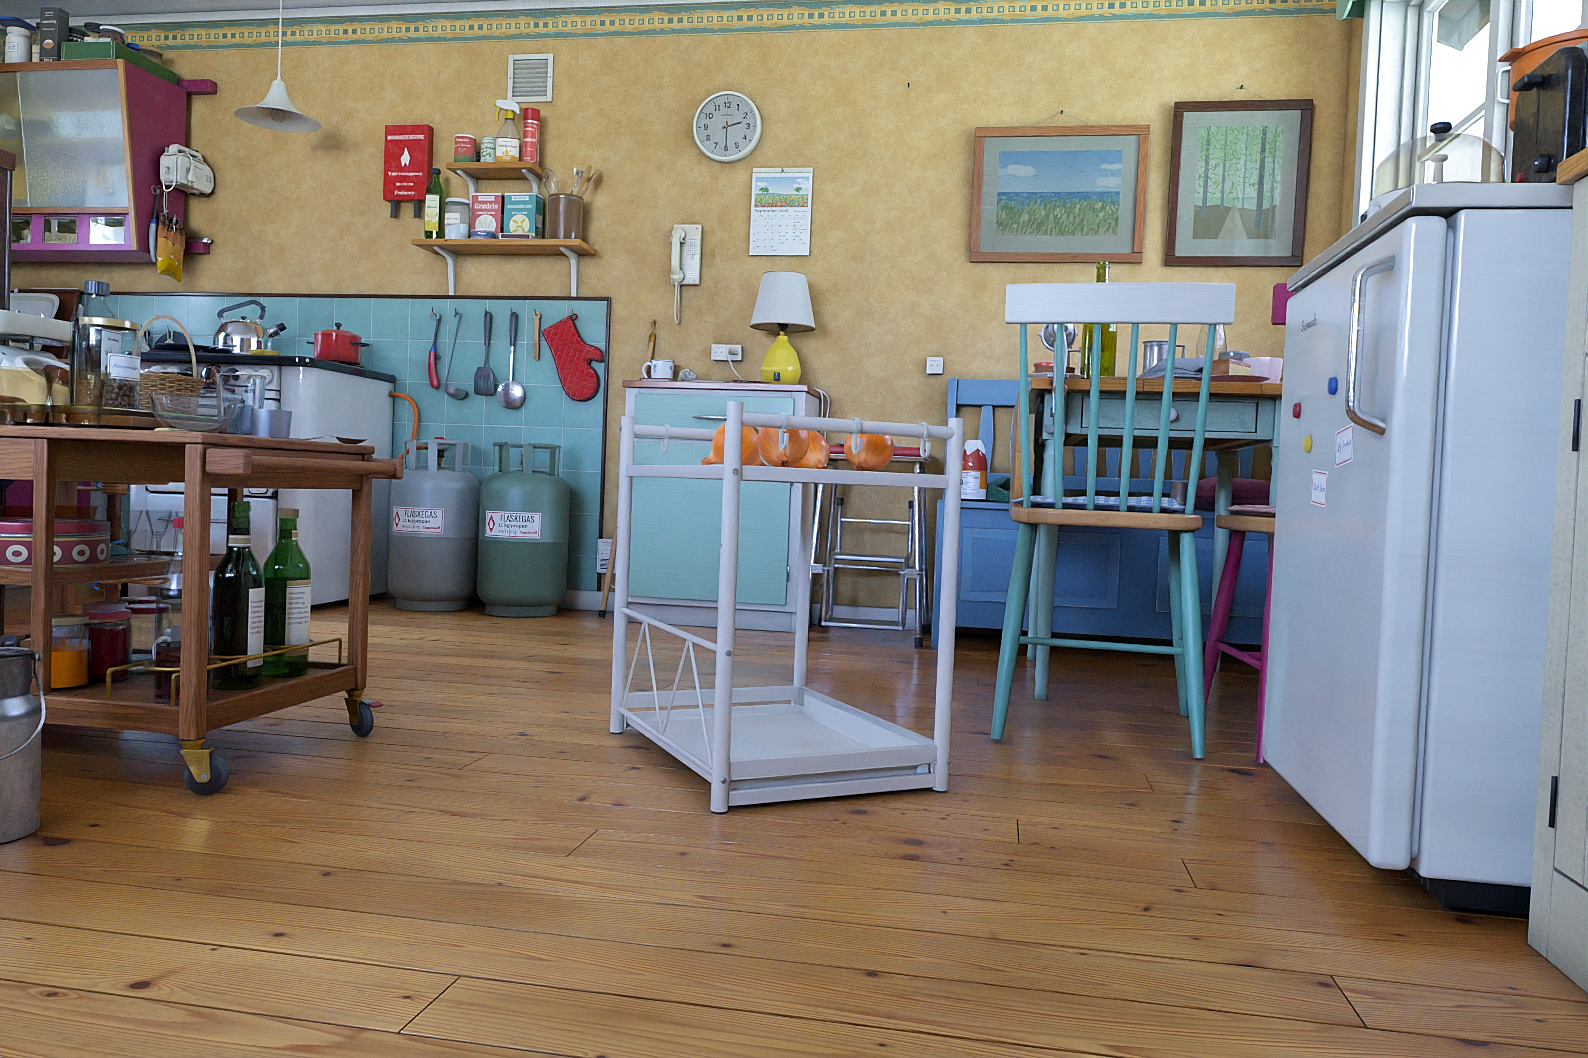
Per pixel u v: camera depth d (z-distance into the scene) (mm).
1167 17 3610
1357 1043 984
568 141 3974
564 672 2697
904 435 1699
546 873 1325
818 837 1503
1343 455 1475
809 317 3674
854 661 3056
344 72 4119
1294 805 1761
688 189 3902
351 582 1958
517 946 1116
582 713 2236
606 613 3920
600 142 3954
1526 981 1130
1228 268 3596
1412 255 1282
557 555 3759
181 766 1727
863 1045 946
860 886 1326
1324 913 1297
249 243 4203
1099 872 1408
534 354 3989
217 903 1195
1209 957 1157
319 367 3597
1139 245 3623
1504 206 1265
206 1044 904
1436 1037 1002
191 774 1566
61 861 1301
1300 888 1379
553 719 2169
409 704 2254
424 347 4081
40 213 4038
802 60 3821
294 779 1680
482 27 4020
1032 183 3677
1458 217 1275
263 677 1875
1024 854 1467
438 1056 900
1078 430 2557
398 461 1940
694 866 1369
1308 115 3504
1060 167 3657
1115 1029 992
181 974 1026
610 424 3971
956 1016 1005
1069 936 1198
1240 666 3256
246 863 1318
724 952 1122
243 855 1344
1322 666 1526
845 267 3812
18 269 4380
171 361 3591
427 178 4035
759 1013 1000
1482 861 1283
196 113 4229
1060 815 1654
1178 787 1843
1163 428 2078
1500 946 1219
